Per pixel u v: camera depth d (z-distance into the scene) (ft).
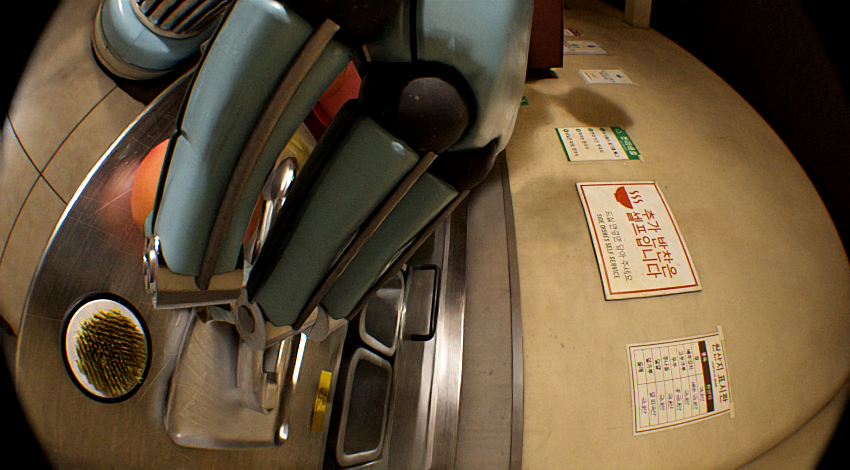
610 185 2.546
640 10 4.999
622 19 6.034
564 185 2.712
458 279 2.261
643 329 1.752
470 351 2.005
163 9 1.105
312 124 0.982
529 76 4.247
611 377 1.639
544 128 3.314
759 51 2.048
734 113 2.813
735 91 3.157
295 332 0.206
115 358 0.261
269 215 0.708
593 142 2.987
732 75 3.097
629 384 1.569
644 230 2.175
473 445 1.610
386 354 1.544
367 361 1.340
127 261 0.345
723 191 2.162
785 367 1.026
